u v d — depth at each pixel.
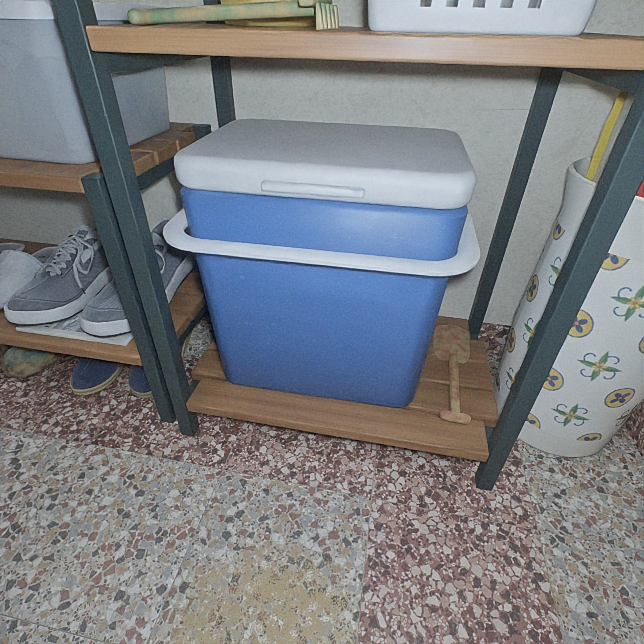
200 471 0.675
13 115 0.680
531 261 0.788
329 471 0.679
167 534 0.592
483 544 0.588
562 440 0.674
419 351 0.596
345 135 0.579
